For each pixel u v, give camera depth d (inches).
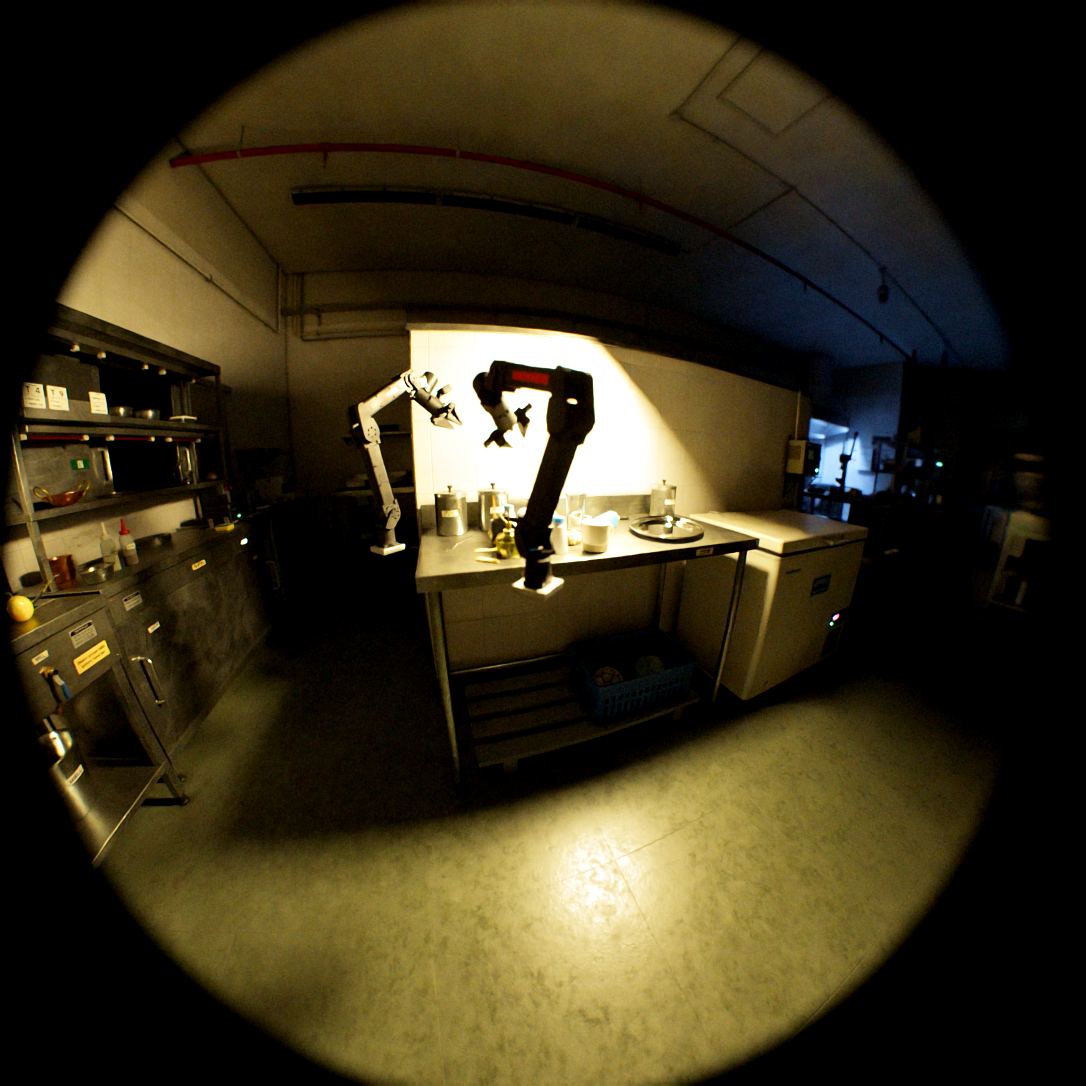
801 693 57.78
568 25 34.63
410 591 116.95
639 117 55.11
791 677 63.22
